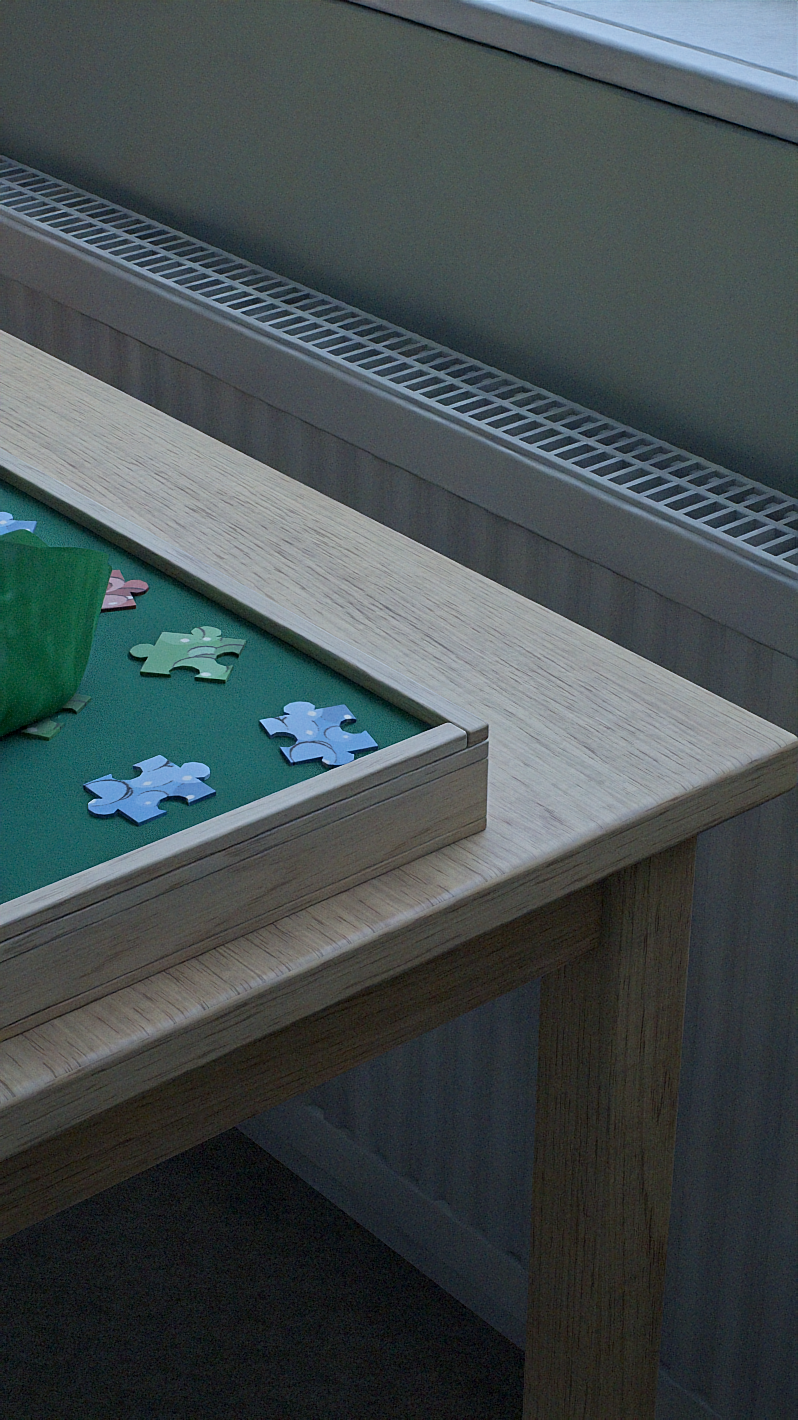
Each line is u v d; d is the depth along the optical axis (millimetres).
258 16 1735
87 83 1906
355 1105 1856
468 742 1115
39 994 1011
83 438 1494
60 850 1043
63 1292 1999
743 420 1513
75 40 1902
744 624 1415
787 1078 1500
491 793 1167
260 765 1101
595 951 1245
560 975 1271
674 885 1243
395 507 1616
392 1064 1805
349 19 1667
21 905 996
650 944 1248
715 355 1514
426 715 1130
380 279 1722
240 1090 1119
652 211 1518
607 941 1236
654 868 1228
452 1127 1782
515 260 1618
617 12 1564
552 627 1303
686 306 1520
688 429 1549
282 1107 1930
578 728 1217
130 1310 1983
